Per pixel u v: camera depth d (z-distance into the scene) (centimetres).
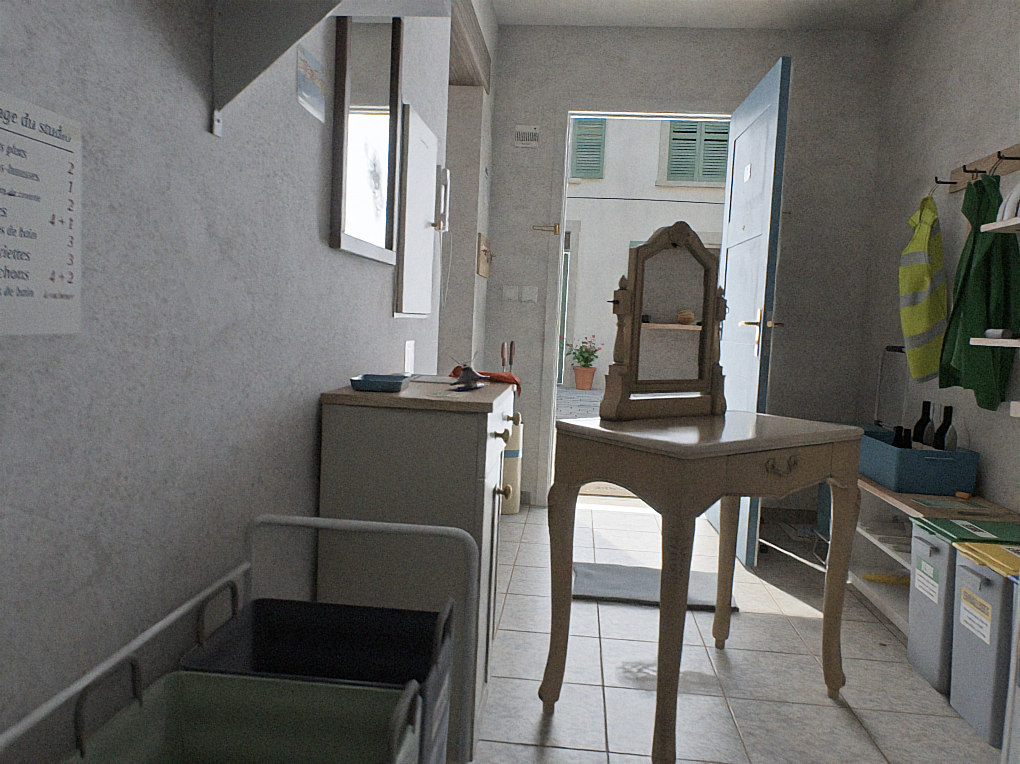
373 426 151.7
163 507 97.4
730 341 377.5
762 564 336.6
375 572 153.9
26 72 69.8
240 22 103.9
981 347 258.1
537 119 409.9
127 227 86.5
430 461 151.2
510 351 410.1
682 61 401.1
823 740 193.2
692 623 265.6
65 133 75.1
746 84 399.1
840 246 400.8
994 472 270.3
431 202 245.3
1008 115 273.8
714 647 246.7
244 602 118.0
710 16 384.4
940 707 213.4
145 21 87.8
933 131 332.8
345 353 170.4
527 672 222.7
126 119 85.2
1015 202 218.1
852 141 396.5
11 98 67.9
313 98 141.9
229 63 104.4
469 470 150.6
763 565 335.2
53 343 75.4
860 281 401.2
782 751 187.2
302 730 90.8
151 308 92.3
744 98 399.7
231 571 112.5
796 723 200.9
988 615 195.7
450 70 343.1
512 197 414.1
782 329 406.5
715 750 186.2
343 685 90.3
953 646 213.4
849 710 209.3
